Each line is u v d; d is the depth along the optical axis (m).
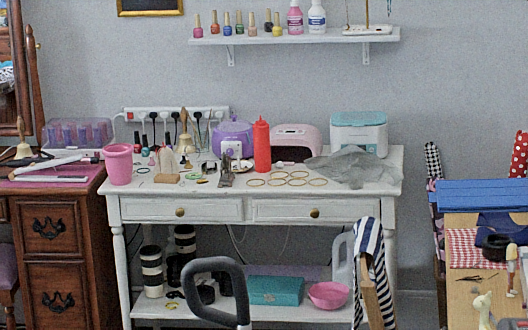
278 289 3.754
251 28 3.728
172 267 3.877
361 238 2.683
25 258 3.732
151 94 3.979
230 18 3.841
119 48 3.939
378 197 3.469
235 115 3.769
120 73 3.970
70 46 3.964
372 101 3.865
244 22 3.838
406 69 3.809
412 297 4.075
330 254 4.085
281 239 4.094
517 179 3.391
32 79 3.884
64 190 3.597
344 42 3.667
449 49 3.763
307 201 3.498
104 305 3.846
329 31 3.748
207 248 4.152
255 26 3.737
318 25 3.705
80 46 3.958
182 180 3.612
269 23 3.773
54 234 3.670
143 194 3.563
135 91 3.984
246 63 3.887
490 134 3.841
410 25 3.755
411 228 4.003
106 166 3.587
